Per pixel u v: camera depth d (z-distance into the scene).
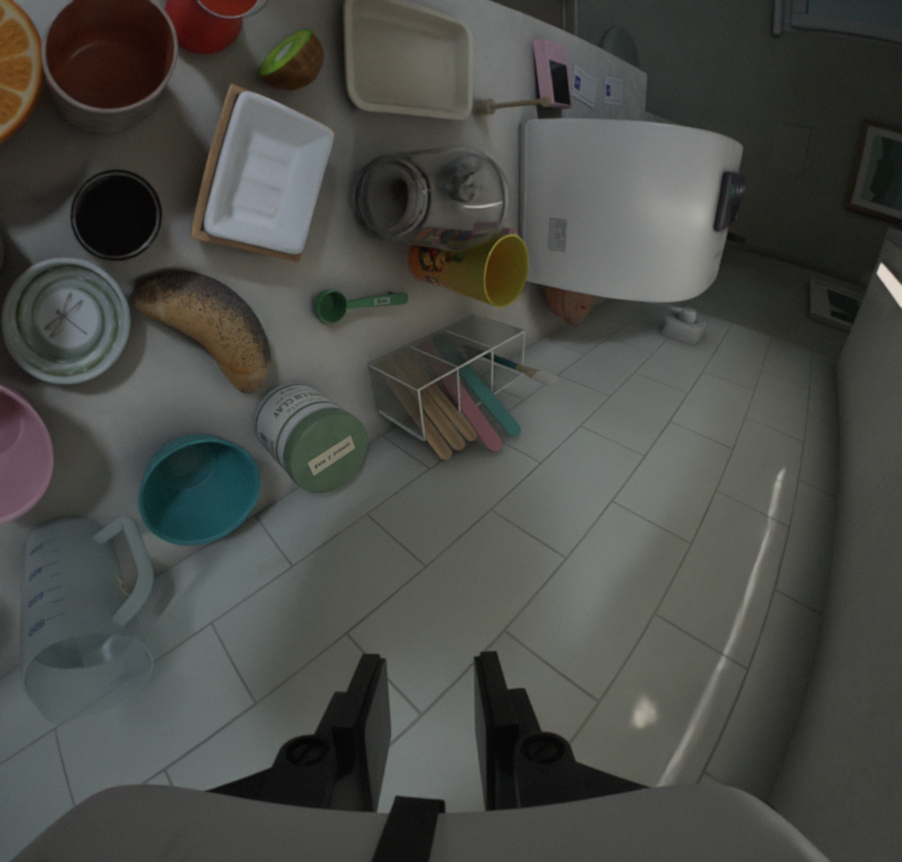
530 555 0.379
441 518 0.424
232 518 0.355
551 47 0.423
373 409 0.513
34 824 0.141
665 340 0.749
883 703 0.134
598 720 0.250
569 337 0.768
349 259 0.395
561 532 0.399
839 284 1.209
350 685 0.088
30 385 0.219
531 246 0.575
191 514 0.344
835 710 0.176
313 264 0.368
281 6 0.224
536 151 0.486
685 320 0.735
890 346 0.368
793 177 1.229
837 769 0.134
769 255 1.473
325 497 0.455
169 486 0.340
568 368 0.669
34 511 0.245
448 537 0.403
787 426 0.510
